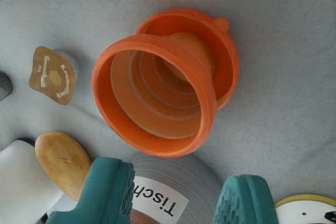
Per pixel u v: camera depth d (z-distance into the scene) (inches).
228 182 2.83
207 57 6.71
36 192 16.04
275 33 5.66
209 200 9.33
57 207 22.49
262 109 7.11
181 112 7.54
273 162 7.84
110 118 7.41
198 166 9.81
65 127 14.54
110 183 2.60
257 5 5.54
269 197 2.25
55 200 17.68
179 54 5.00
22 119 16.94
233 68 6.34
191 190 9.16
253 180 2.46
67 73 10.55
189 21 6.92
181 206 8.72
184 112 7.47
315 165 6.91
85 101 12.27
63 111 13.76
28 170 16.07
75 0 8.98
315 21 5.16
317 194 7.40
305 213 7.18
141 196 9.03
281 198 8.38
